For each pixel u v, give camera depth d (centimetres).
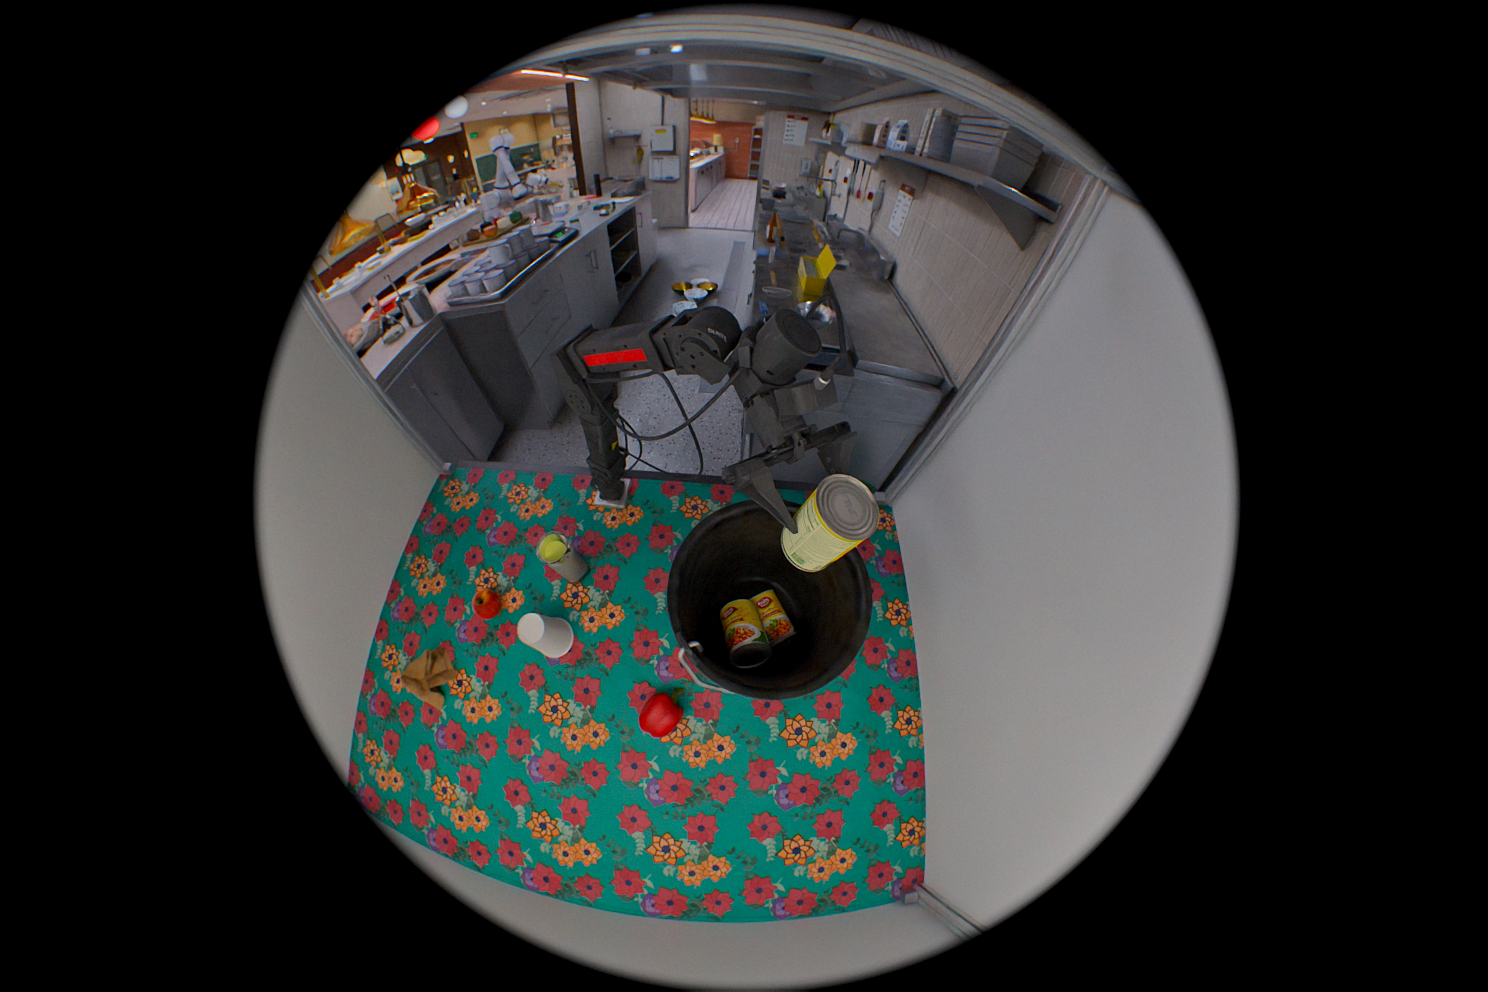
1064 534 34.0
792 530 35.5
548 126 609.8
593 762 50.5
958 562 57.5
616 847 41.8
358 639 47.9
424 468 73.6
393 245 222.7
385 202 437.9
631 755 52.3
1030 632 37.5
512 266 117.9
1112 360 25.6
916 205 127.9
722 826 46.6
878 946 25.1
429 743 44.5
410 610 58.9
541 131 618.6
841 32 13.4
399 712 45.9
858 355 113.3
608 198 237.5
